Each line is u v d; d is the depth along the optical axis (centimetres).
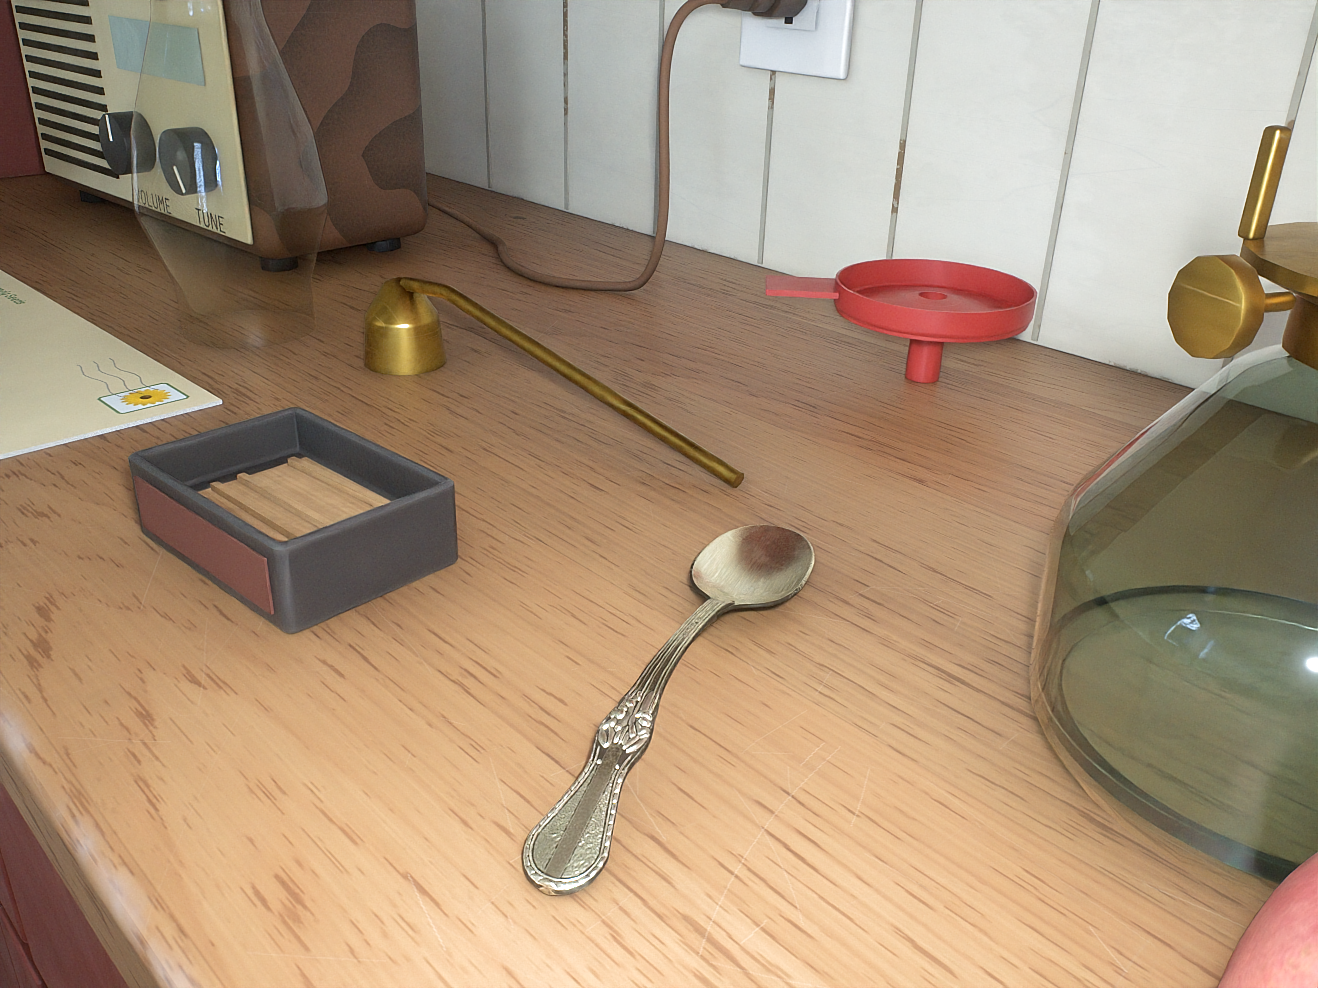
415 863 22.2
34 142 79.2
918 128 53.8
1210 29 43.4
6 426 40.1
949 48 51.5
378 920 20.9
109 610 29.9
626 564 33.0
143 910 21.0
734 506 36.6
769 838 23.1
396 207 61.6
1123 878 22.4
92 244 63.5
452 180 82.9
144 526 33.0
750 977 20.0
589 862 21.8
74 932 32.6
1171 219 46.4
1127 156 47.0
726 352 50.2
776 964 20.2
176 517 31.2
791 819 23.6
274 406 43.0
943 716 26.9
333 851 22.4
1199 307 19.6
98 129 65.0
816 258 60.5
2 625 29.2
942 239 54.5
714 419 43.1
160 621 29.6
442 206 66.9
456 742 25.5
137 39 58.5
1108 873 22.5
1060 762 25.5
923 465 39.9
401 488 33.2
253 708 26.4
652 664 25.5
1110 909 21.6
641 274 57.2
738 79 60.9
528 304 55.8
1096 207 48.6
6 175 78.7
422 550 31.5
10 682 27.0
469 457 39.3
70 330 49.7
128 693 26.8
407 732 25.8
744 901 21.5
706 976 20.0
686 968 20.1
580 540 34.2
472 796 23.9
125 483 36.7
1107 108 47.1
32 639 28.6
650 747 25.6
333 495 33.7
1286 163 42.8
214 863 22.0
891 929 21.0
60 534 33.6
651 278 60.7
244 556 29.1
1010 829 23.5
